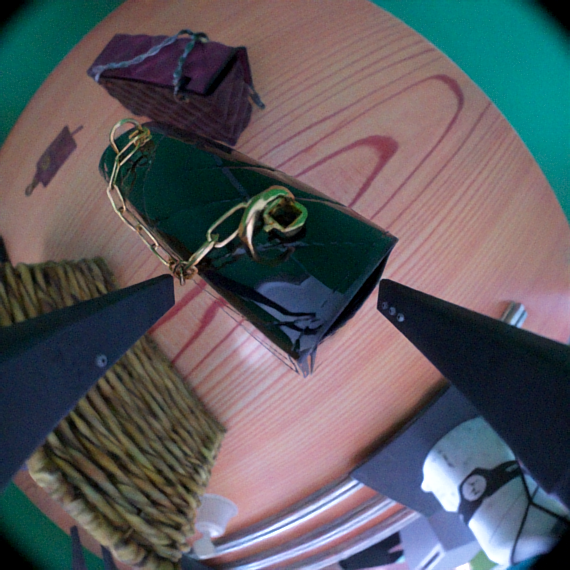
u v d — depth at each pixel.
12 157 0.323
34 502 0.429
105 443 0.167
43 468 0.096
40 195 0.331
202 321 0.343
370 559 0.989
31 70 0.252
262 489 0.369
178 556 0.128
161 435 0.235
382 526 0.366
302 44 0.303
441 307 0.061
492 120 0.305
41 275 0.195
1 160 0.324
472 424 0.303
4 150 0.321
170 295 0.098
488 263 0.328
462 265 0.330
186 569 0.373
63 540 0.397
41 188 0.330
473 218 0.323
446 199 0.322
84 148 0.323
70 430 0.143
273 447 0.359
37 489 0.414
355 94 0.311
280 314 0.081
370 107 0.312
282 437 0.357
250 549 0.393
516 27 0.137
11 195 0.331
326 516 0.376
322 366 0.346
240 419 0.356
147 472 0.182
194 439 0.281
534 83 0.191
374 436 0.355
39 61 0.252
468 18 0.189
